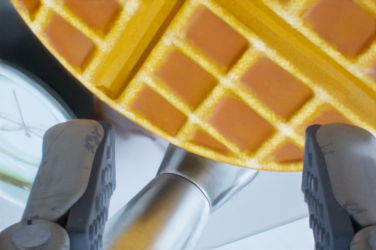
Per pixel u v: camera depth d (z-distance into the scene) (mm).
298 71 307
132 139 443
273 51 307
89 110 445
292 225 660
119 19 334
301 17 293
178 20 320
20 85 442
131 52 349
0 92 455
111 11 336
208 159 393
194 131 355
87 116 448
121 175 466
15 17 427
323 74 307
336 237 159
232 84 327
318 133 185
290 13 293
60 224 163
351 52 293
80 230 160
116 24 337
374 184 171
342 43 292
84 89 436
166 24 327
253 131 339
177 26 322
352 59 293
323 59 304
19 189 485
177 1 319
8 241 155
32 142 469
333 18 288
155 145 437
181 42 326
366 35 286
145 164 450
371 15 280
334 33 292
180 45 327
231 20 307
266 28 307
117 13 334
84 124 186
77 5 343
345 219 162
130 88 355
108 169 181
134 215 370
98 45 349
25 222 159
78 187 168
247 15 307
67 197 166
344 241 159
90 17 344
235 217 442
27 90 416
